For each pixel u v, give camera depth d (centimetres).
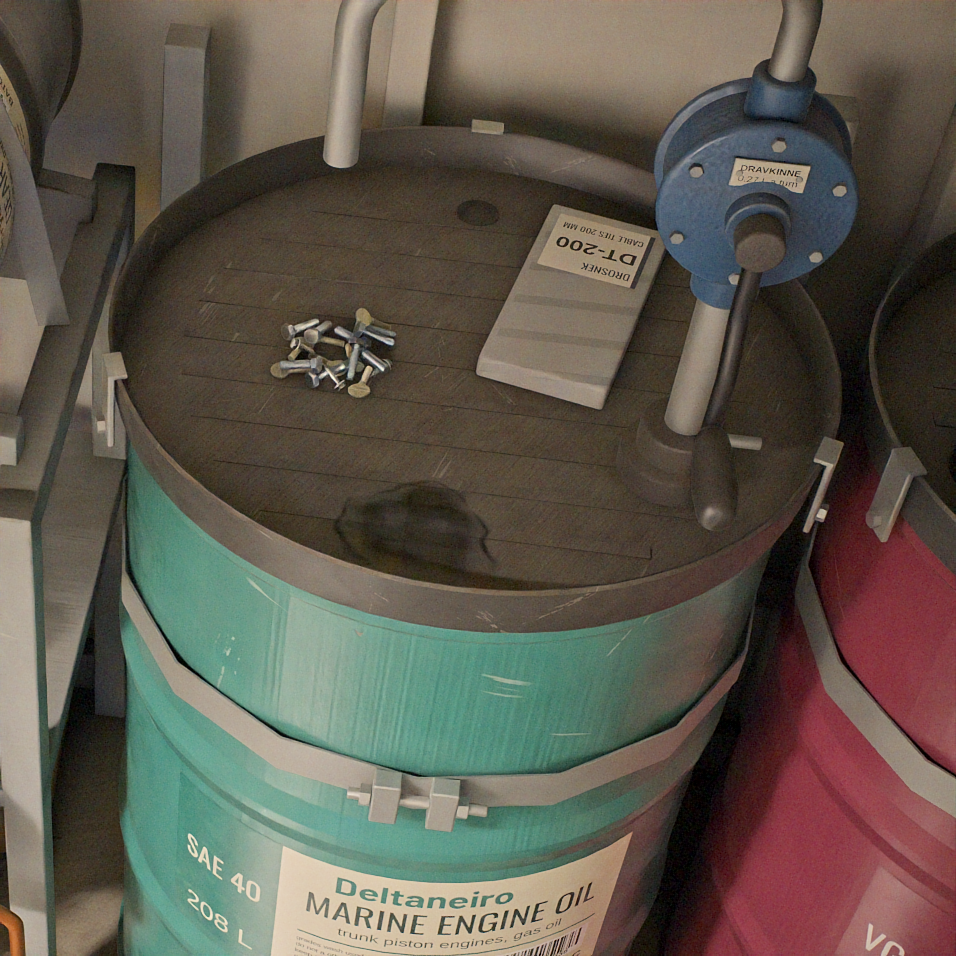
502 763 156.8
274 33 193.0
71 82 188.8
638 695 155.5
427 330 166.3
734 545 143.9
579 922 180.3
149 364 161.7
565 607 141.1
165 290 168.7
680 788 178.6
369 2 127.0
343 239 174.9
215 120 201.2
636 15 186.2
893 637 160.4
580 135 196.5
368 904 172.1
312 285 170.0
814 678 174.8
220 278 170.2
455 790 155.7
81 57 198.0
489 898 170.9
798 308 166.4
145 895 196.7
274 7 190.9
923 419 160.8
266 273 171.0
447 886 169.0
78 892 232.7
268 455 154.5
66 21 181.5
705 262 136.4
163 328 165.1
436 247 174.7
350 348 163.3
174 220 171.6
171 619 164.2
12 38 166.2
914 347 167.4
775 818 185.9
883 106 189.6
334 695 153.9
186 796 177.5
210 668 162.0
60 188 185.3
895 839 167.8
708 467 134.8
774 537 149.5
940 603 153.7
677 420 149.8
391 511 150.6
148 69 197.9
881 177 195.2
